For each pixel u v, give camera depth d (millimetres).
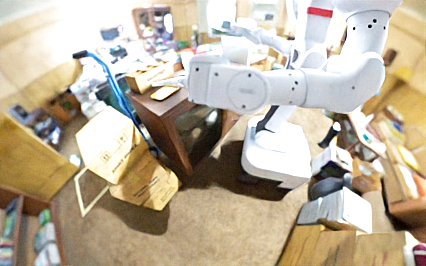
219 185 978
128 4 1613
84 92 1606
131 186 469
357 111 948
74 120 1739
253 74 160
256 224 741
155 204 710
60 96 1438
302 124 1478
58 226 448
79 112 1907
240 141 1289
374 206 541
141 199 578
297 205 796
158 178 625
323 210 501
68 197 696
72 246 396
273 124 653
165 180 693
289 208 791
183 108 490
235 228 733
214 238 686
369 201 601
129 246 567
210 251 617
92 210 690
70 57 1288
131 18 1968
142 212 782
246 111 189
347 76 112
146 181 549
